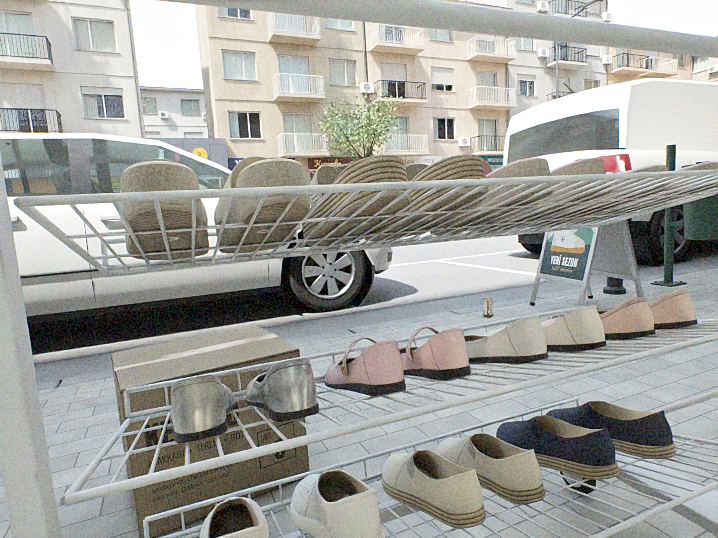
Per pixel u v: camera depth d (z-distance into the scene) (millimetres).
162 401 997
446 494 637
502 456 789
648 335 682
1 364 286
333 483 785
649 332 682
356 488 670
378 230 659
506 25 411
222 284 2911
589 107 4444
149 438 989
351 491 733
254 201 433
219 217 577
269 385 495
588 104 4462
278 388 478
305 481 745
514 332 626
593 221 875
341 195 509
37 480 300
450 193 471
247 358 1109
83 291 2587
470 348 705
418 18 380
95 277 2597
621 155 4078
